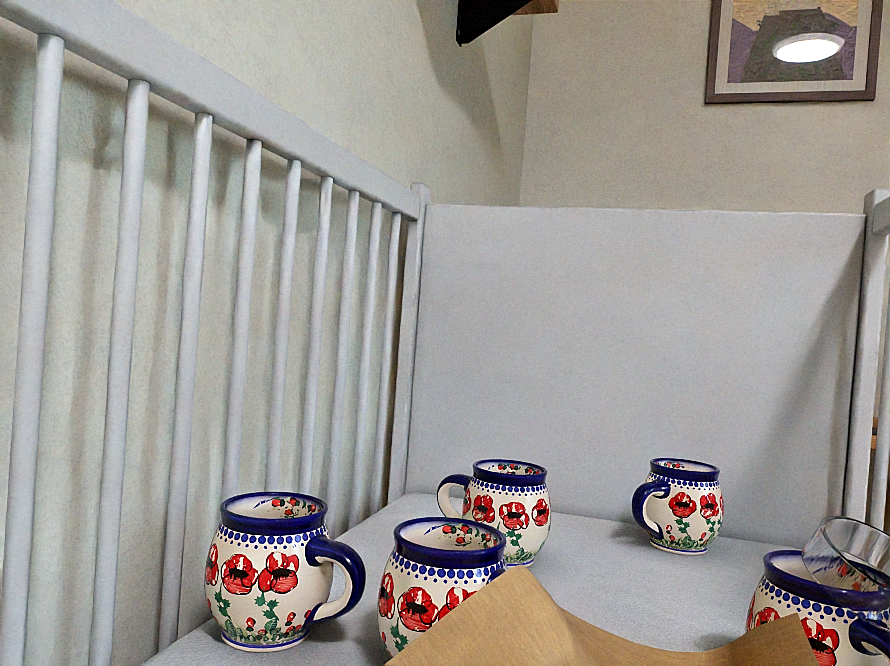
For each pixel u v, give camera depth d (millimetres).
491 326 1008
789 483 895
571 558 759
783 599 455
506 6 1264
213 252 620
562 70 1963
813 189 1780
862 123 1749
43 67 396
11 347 429
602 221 965
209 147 540
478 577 454
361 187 816
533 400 990
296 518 498
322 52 787
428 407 1034
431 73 1159
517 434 996
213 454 642
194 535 624
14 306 429
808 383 890
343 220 874
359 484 889
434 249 1034
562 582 684
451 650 428
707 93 1837
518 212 998
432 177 1206
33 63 429
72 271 470
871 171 1743
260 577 483
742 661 477
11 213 422
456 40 1278
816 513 886
